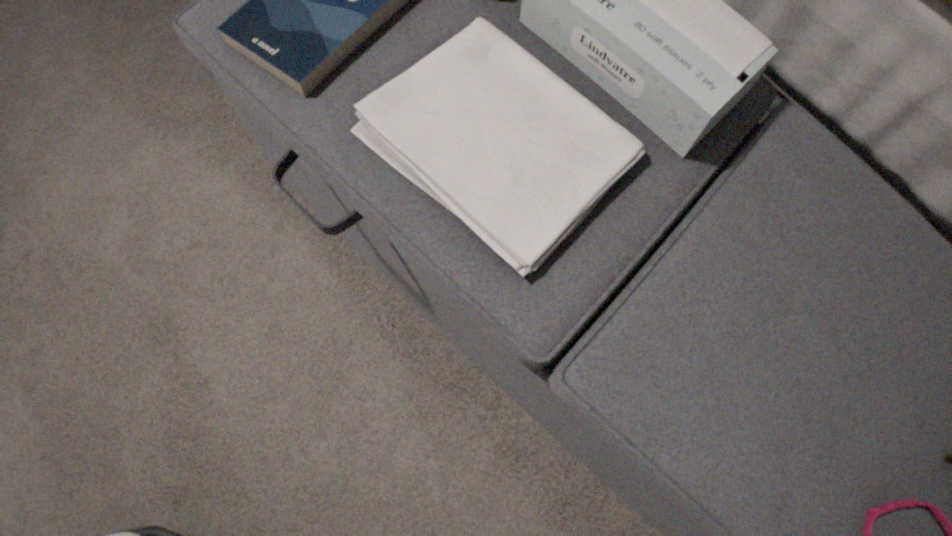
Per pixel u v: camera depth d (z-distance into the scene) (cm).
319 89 52.4
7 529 79.2
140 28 110.2
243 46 51.0
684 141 49.3
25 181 98.6
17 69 107.0
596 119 49.7
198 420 86.6
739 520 41.9
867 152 62.6
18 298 91.3
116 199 97.7
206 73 106.4
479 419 88.3
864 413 44.6
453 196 47.4
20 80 106.1
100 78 106.1
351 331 91.8
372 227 60.6
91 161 100.1
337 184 50.5
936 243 49.8
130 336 90.2
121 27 110.4
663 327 46.5
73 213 96.7
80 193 98.0
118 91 105.1
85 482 82.4
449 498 84.5
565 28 50.7
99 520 80.7
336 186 51.1
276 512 82.9
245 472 84.5
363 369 90.1
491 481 85.5
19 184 98.4
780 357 45.9
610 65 49.8
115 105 104.0
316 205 82.7
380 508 83.7
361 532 82.5
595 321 49.0
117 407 86.5
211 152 101.0
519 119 50.0
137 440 85.0
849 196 50.7
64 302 91.5
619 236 48.8
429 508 84.0
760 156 51.9
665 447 43.6
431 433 87.4
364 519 83.1
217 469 84.4
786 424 44.2
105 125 102.6
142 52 108.1
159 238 95.6
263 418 87.1
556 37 52.8
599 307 47.3
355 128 51.0
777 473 42.9
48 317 90.5
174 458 84.5
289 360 90.1
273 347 90.6
